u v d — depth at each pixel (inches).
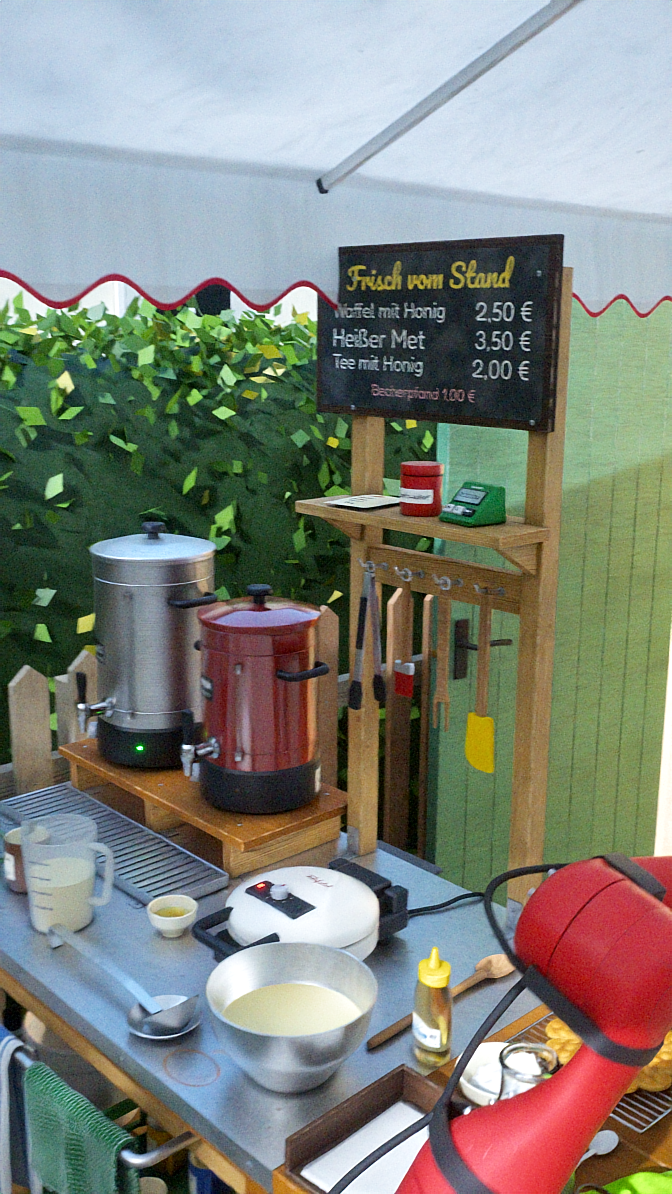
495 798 119.89
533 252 61.53
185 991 63.54
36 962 66.28
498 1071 55.36
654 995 28.22
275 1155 51.10
